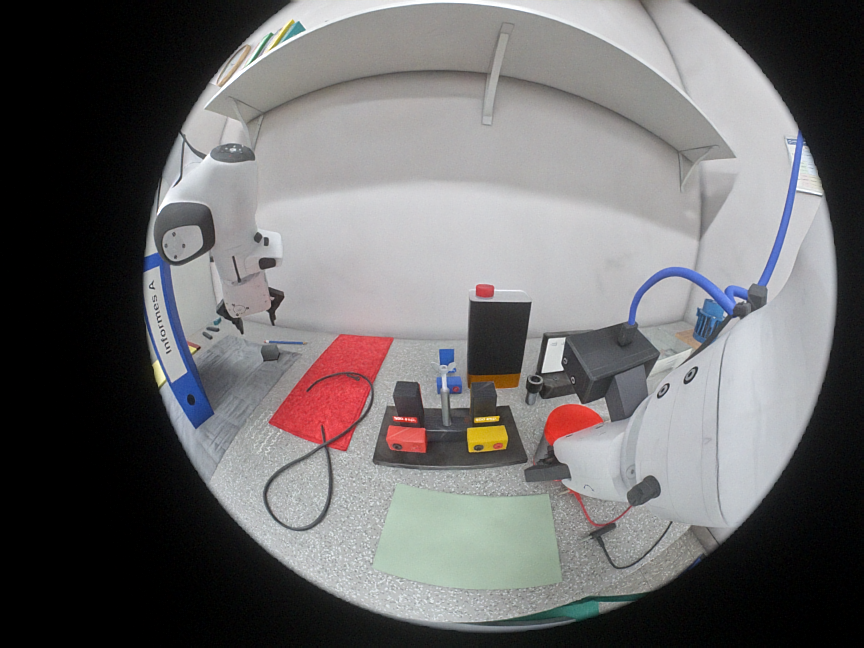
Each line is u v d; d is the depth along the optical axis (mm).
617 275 626
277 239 217
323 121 353
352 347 469
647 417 63
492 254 543
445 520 138
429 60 322
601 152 509
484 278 557
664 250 641
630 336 131
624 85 321
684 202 607
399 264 510
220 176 66
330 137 377
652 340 586
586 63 286
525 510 157
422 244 508
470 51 298
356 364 408
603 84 351
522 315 363
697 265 698
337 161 404
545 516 145
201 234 67
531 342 601
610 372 117
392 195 462
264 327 441
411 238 499
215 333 283
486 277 557
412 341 554
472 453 240
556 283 595
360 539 80
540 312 611
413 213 484
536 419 322
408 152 438
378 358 448
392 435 196
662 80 229
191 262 211
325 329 516
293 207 406
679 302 737
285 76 168
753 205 337
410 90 382
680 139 451
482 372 385
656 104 338
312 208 423
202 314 279
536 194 519
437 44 262
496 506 163
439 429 248
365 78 337
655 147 525
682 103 269
